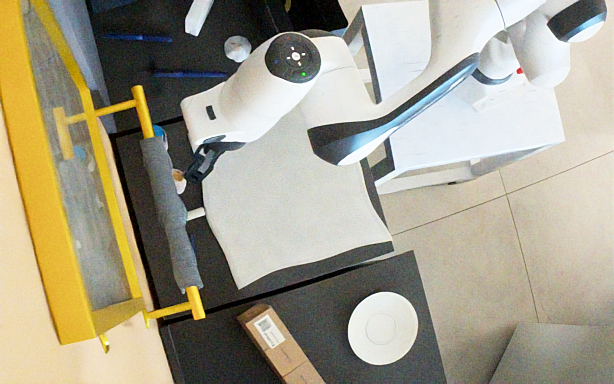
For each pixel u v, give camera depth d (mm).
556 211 2131
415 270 1217
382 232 1229
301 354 993
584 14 786
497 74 1300
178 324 1199
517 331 1969
